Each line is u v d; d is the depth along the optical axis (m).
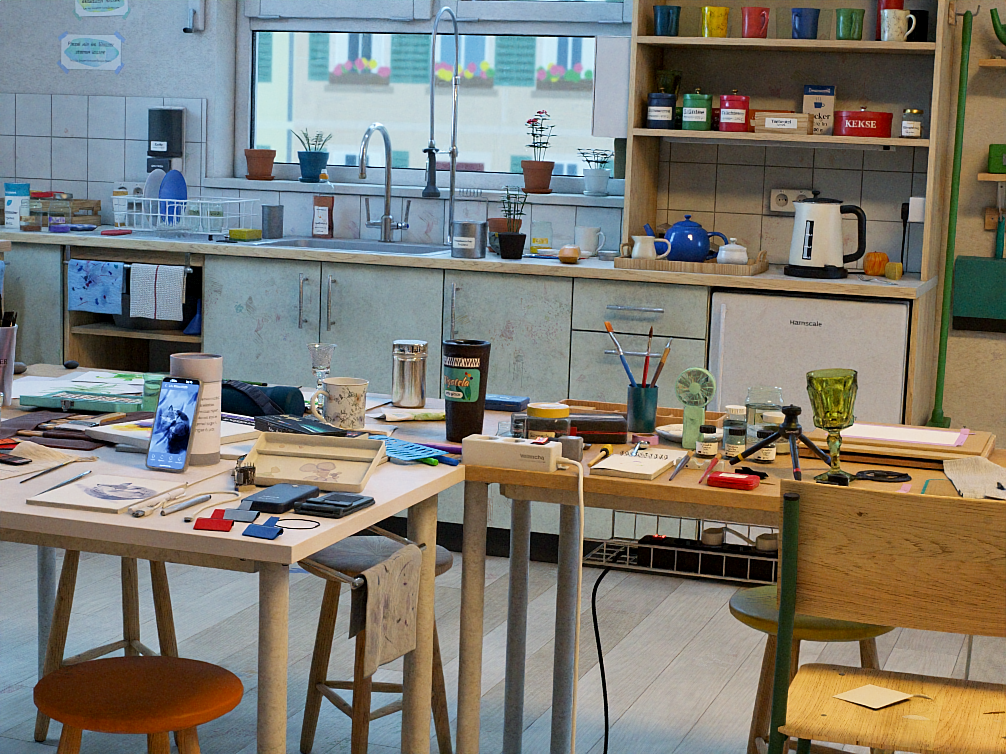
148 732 2.573
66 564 3.714
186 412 2.833
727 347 5.123
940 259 5.439
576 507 3.554
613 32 5.831
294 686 4.172
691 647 4.604
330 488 2.715
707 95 5.315
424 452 3.031
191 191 6.238
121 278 5.687
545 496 3.025
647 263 5.177
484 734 3.890
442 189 5.927
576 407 3.548
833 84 5.469
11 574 5.076
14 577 5.045
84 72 6.331
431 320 5.409
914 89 5.391
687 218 5.308
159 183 6.074
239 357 5.637
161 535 2.440
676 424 3.370
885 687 2.803
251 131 6.319
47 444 3.010
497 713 4.033
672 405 5.194
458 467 2.961
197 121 6.199
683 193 5.668
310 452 2.799
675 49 5.616
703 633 4.737
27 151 6.437
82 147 6.361
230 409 3.291
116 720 2.550
